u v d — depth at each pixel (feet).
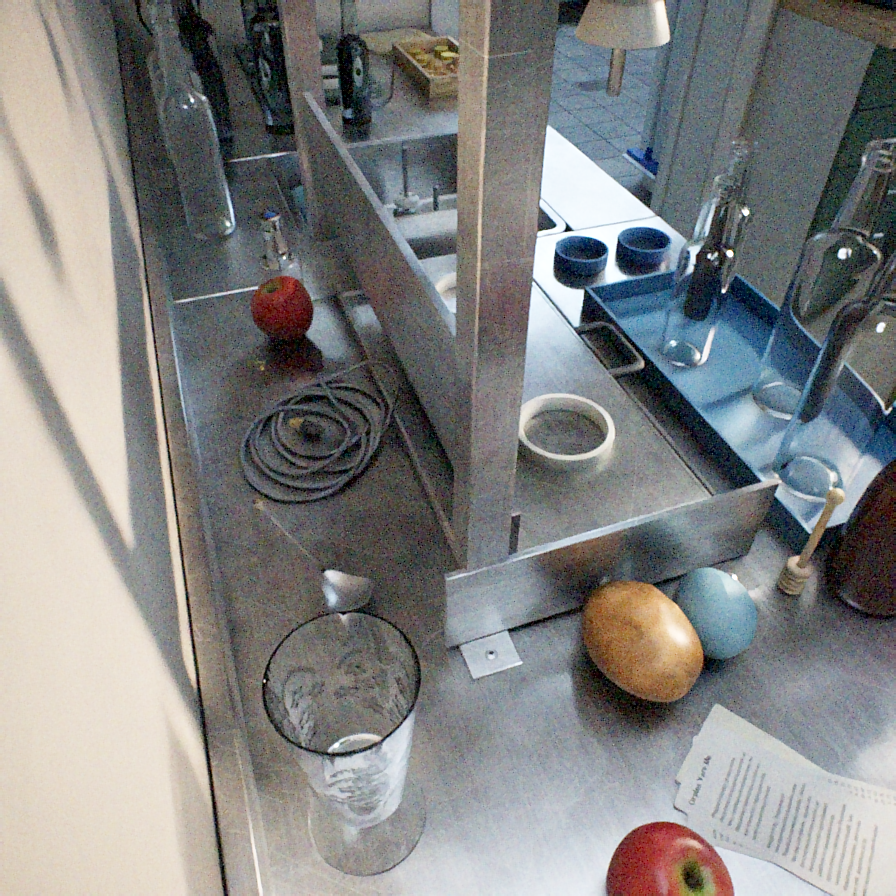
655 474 2.065
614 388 2.336
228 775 1.433
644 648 1.609
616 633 1.654
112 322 1.653
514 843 1.528
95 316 1.449
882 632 1.886
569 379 2.368
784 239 7.355
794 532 2.049
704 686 1.780
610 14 1.361
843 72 6.263
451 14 5.825
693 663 1.609
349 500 2.213
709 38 7.193
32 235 1.078
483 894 1.461
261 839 1.463
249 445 2.368
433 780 1.621
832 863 1.493
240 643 1.866
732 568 2.015
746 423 2.433
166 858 0.964
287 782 1.618
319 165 2.361
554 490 2.022
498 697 1.761
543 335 2.541
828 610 1.933
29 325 0.939
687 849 1.327
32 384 0.887
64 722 0.709
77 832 0.671
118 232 2.216
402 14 5.749
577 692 1.769
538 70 0.954
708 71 7.316
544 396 2.236
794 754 1.655
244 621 1.912
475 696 1.762
